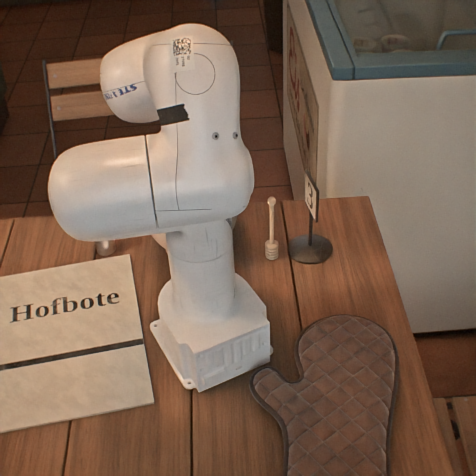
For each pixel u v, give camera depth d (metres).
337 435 0.796
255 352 0.892
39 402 0.875
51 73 1.454
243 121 2.852
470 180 1.556
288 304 1.000
